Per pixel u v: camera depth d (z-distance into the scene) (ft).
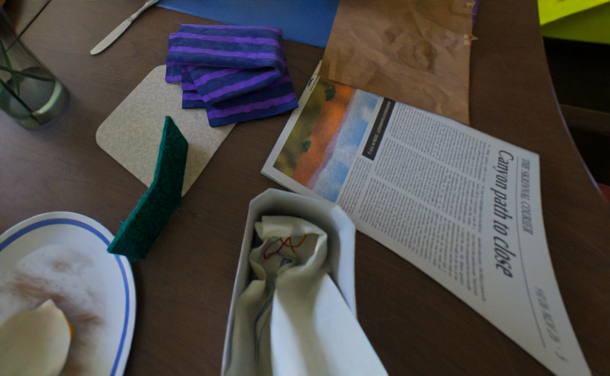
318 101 1.559
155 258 1.255
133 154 1.476
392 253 1.217
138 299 1.185
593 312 1.187
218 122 1.518
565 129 1.455
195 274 1.218
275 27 1.830
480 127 1.458
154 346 1.118
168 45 1.722
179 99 1.612
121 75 1.721
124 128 1.547
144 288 1.202
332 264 1.143
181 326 1.137
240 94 1.542
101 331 1.132
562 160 1.390
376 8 1.857
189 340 1.118
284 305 1.013
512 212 1.277
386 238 1.232
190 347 1.110
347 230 1.103
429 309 1.144
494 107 1.506
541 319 1.153
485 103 1.518
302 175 1.378
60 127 1.580
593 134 3.892
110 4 2.006
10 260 1.259
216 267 1.227
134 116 1.577
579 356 1.133
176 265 1.238
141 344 1.124
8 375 1.115
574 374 1.117
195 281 1.206
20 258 1.263
